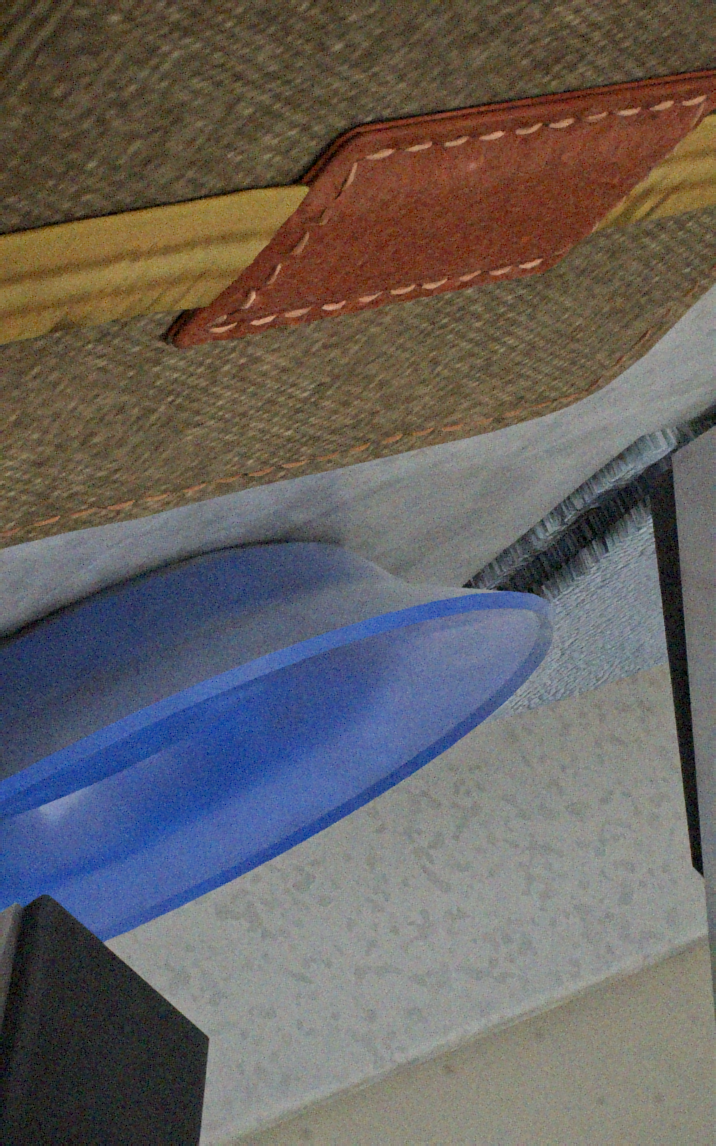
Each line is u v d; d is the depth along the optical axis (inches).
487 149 8.64
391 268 9.04
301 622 13.13
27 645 13.43
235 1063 17.86
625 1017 20.15
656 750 20.79
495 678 15.58
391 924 18.93
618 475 15.83
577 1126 19.52
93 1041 6.50
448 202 8.78
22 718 13.11
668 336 14.24
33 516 9.76
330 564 14.01
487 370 10.73
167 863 16.42
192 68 7.31
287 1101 17.93
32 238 7.66
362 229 8.62
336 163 8.19
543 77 8.54
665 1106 19.96
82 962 6.65
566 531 16.36
